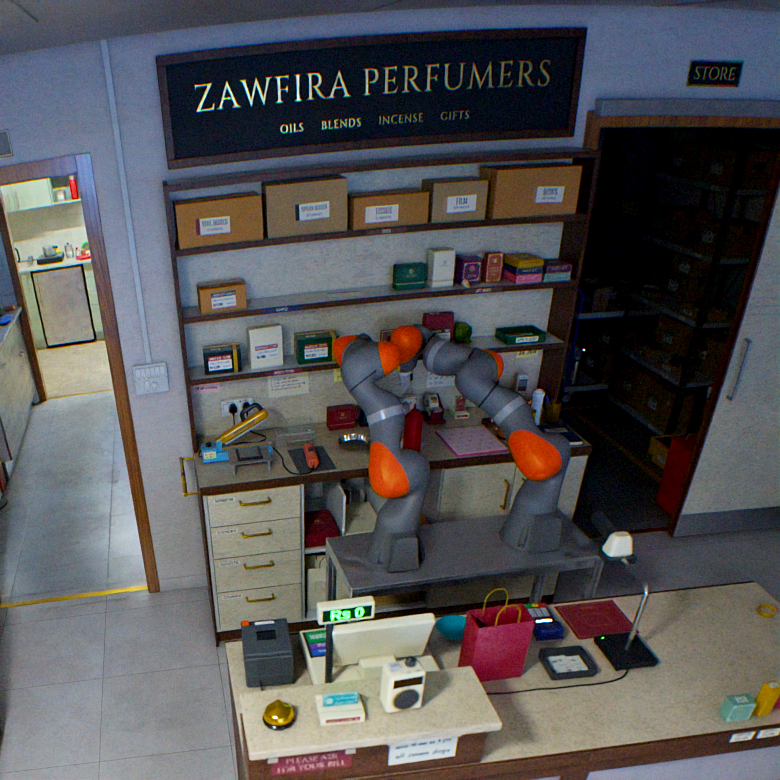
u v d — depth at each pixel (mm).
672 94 2692
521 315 3303
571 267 3004
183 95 2661
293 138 2783
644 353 5078
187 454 3716
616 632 2161
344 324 3302
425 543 3010
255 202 2788
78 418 6558
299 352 3226
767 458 3818
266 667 2091
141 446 3671
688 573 3886
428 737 1708
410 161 2692
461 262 3080
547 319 3319
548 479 2774
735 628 2121
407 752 1799
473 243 3082
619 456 4994
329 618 1880
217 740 3316
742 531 4149
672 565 3956
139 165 2835
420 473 2659
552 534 2820
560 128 2767
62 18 1773
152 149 2798
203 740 3325
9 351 5889
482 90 2680
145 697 3588
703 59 2597
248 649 2079
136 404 3523
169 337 3318
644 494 4568
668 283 4893
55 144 2762
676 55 2592
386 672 1692
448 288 3059
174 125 2731
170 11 1938
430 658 2088
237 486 3203
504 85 2668
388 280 3178
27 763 3336
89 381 7333
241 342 3334
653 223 4646
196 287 3159
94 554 4676
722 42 2550
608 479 4756
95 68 2592
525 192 2787
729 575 3837
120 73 2610
